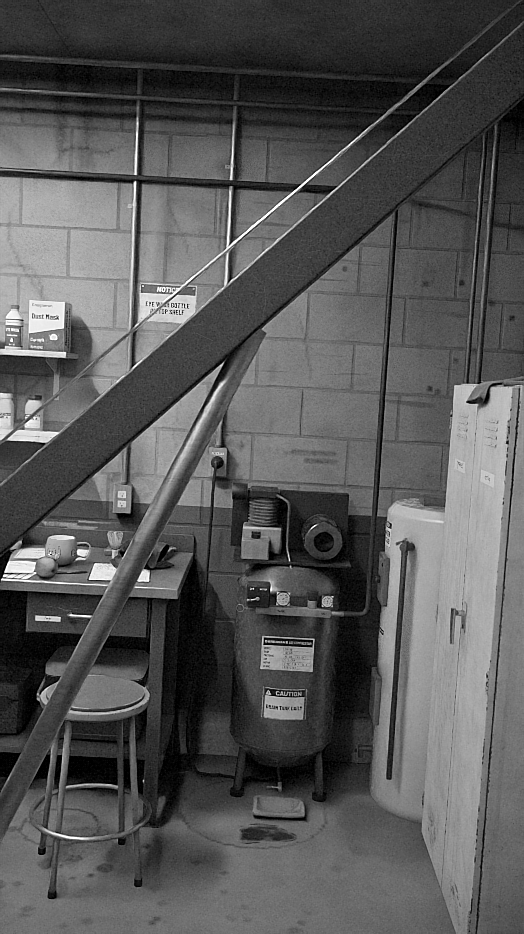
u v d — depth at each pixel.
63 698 1.265
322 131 3.822
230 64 3.724
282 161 3.835
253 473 3.963
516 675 2.502
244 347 1.216
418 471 3.956
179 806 3.589
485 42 3.343
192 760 3.884
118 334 3.910
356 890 3.069
